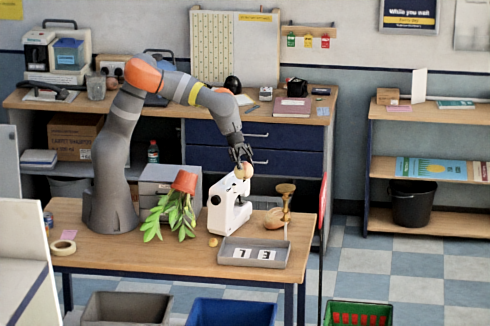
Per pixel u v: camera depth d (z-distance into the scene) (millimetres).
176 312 6214
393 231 6992
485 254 6835
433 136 7043
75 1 7063
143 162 7030
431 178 6811
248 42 6864
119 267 5063
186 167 5486
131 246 5212
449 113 6731
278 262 5004
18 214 3282
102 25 7096
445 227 7008
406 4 6749
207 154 6666
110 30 7100
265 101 6742
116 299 5655
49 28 7058
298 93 6759
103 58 7079
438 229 6983
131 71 5037
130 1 7010
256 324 5587
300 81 6772
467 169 6938
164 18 7018
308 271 6640
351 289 6446
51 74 6945
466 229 6983
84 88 6890
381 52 6894
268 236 5305
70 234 5322
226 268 5020
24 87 6900
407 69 6909
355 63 6944
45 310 3390
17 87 6818
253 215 5510
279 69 7030
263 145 6593
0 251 3337
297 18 6893
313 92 6843
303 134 6530
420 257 6800
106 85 6897
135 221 5387
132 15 7042
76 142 7000
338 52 6934
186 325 5355
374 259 6776
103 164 5194
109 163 5192
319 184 7277
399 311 6224
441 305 6284
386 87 6971
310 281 6531
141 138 7343
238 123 5102
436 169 6929
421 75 6833
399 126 7052
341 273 6618
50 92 6864
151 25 7048
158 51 6979
